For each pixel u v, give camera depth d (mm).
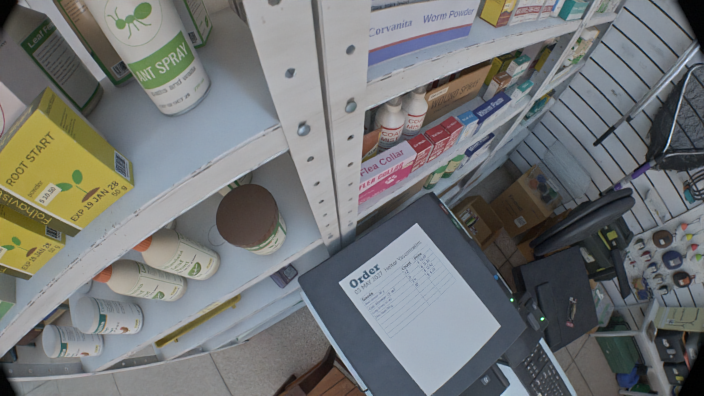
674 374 467
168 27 127
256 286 710
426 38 206
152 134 179
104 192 138
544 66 539
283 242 451
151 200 152
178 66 152
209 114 184
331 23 128
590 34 567
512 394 547
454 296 455
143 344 366
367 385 389
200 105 190
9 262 90
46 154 85
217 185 187
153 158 167
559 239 709
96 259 147
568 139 1146
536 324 517
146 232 170
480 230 1561
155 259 282
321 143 224
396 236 512
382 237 512
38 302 116
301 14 113
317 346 1284
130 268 278
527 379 546
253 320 938
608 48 670
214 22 266
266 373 1207
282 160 531
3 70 52
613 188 896
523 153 1532
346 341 425
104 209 147
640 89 608
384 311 448
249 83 199
